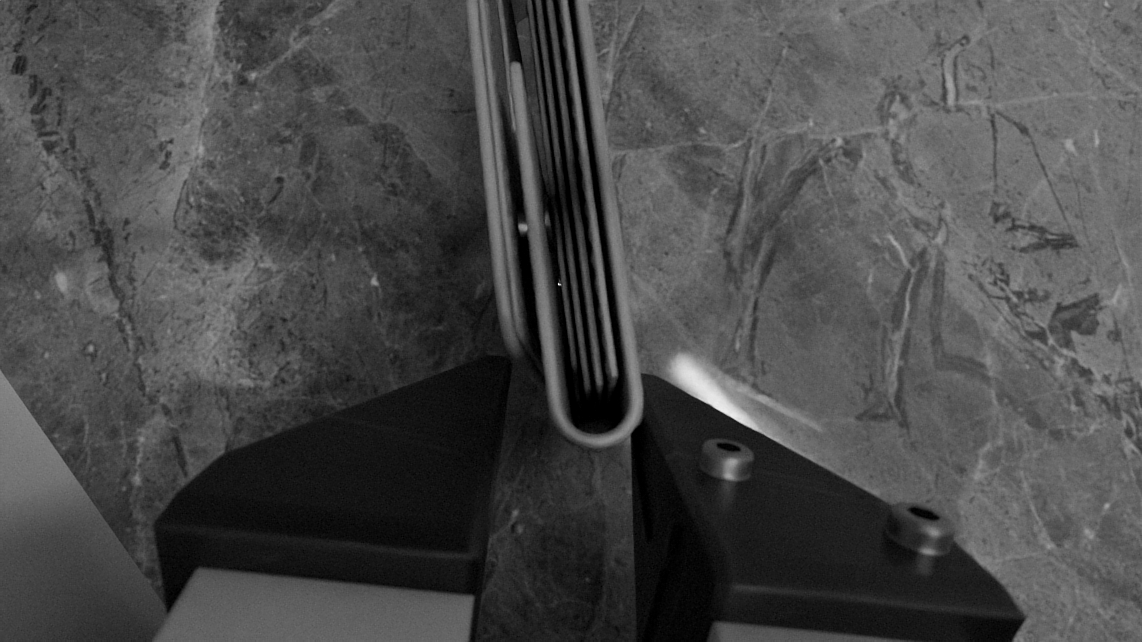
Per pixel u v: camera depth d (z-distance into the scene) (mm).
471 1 92
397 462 70
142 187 178
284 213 175
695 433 91
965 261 163
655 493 91
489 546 158
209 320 171
